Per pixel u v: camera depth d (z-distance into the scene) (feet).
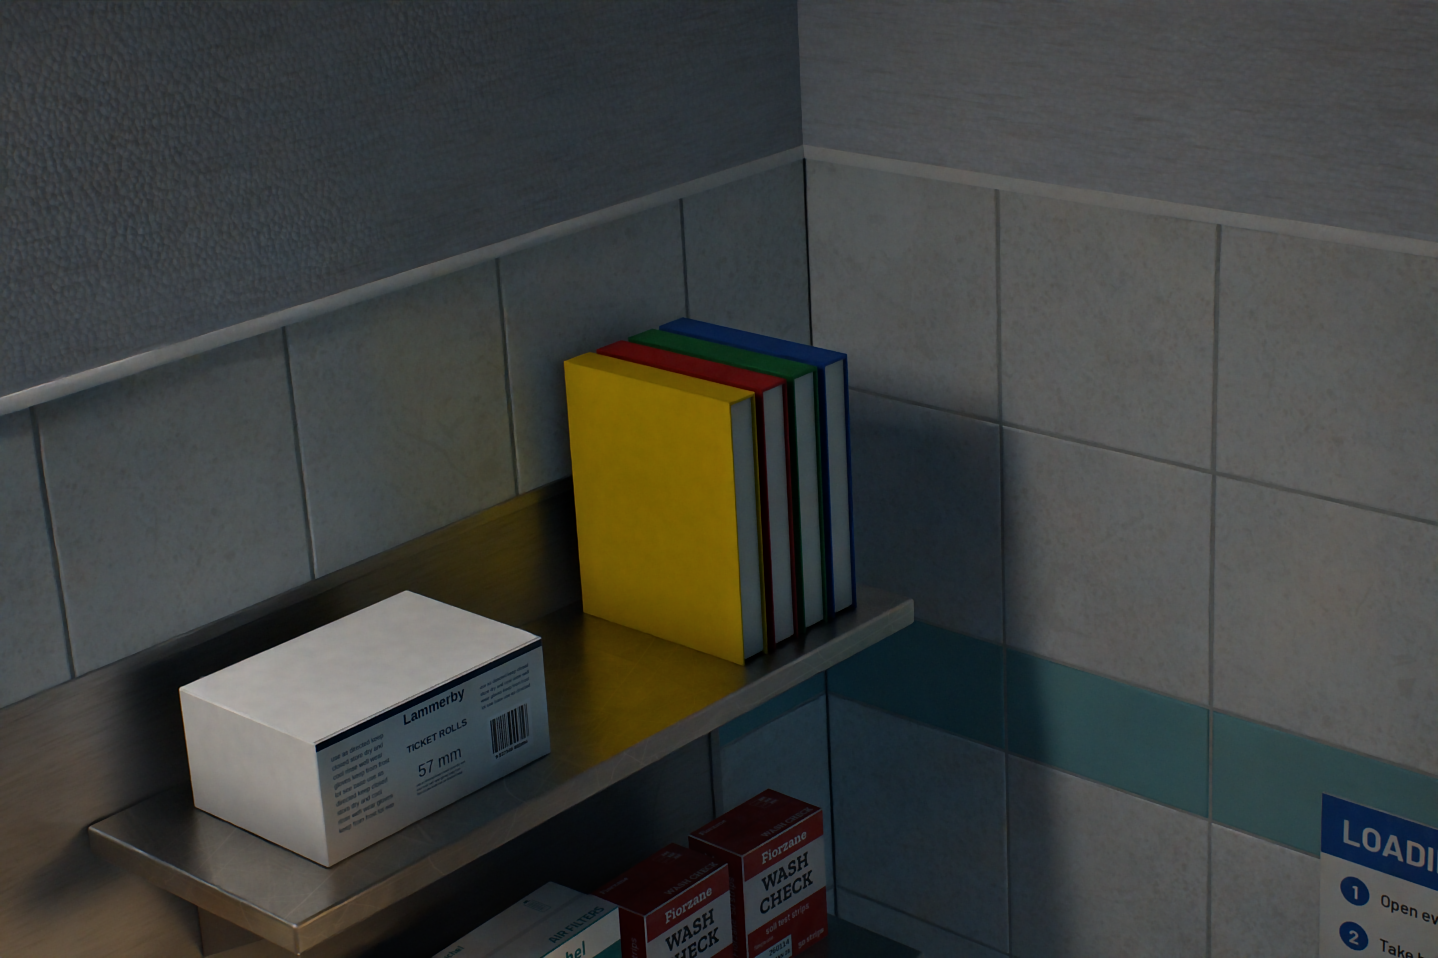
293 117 5.778
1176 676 6.768
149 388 5.636
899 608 6.633
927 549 7.230
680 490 6.300
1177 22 6.182
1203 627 6.661
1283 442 6.329
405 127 6.024
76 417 5.513
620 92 6.527
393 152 6.012
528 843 6.838
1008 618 7.104
